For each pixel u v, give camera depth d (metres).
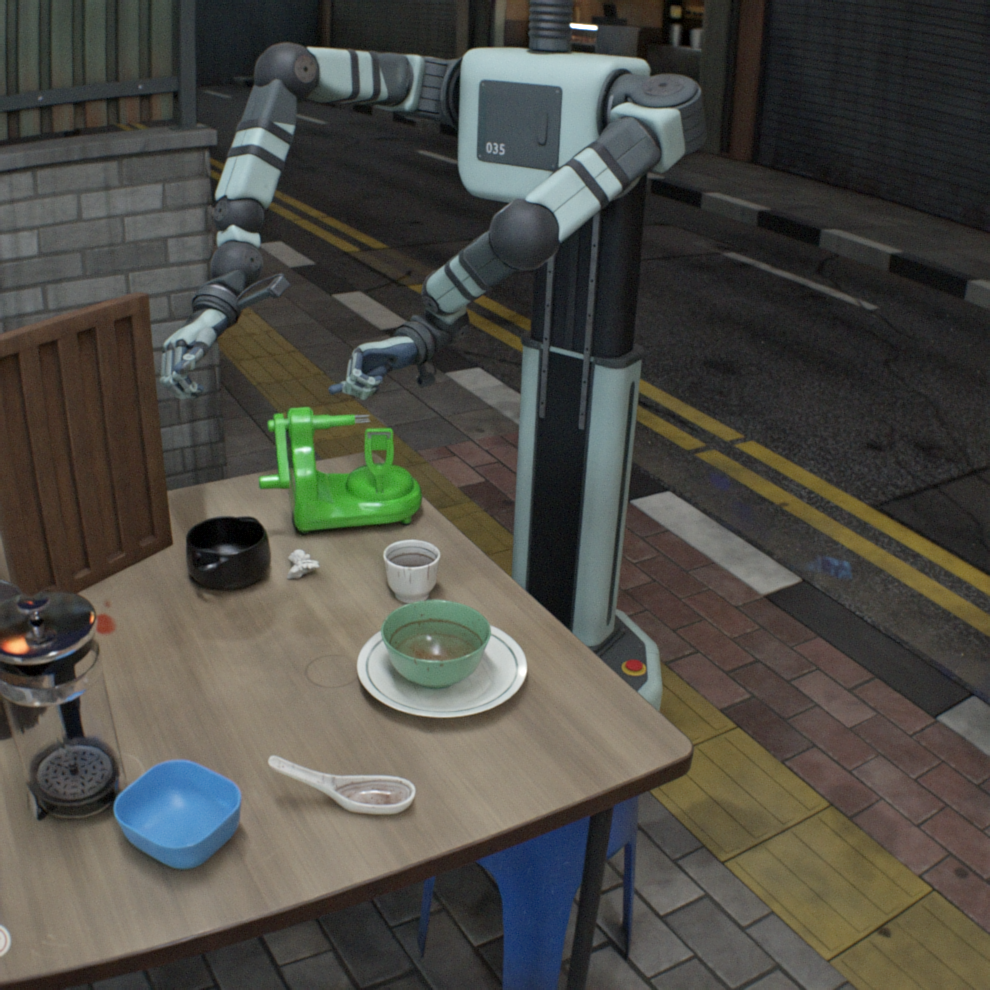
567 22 1.443
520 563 2.015
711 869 1.807
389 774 0.956
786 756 2.101
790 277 5.767
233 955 1.572
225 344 4.313
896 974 1.552
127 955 0.730
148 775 0.869
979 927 1.632
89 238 2.457
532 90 1.435
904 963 1.570
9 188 2.295
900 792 1.987
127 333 1.176
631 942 1.647
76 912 0.761
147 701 1.029
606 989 1.553
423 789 0.940
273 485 1.311
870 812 1.937
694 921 1.689
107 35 2.376
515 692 1.080
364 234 6.234
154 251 2.562
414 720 1.031
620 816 1.387
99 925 0.753
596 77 1.392
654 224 6.851
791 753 2.108
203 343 1.236
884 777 2.031
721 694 2.295
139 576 1.247
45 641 0.782
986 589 2.726
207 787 0.887
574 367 1.788
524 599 1.245
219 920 0.776
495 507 3.077
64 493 1.159
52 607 0.826
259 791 0.922
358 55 1.432
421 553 1.252
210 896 0.799
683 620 2.567
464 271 1.377
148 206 2.506
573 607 1.974
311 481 1.322
